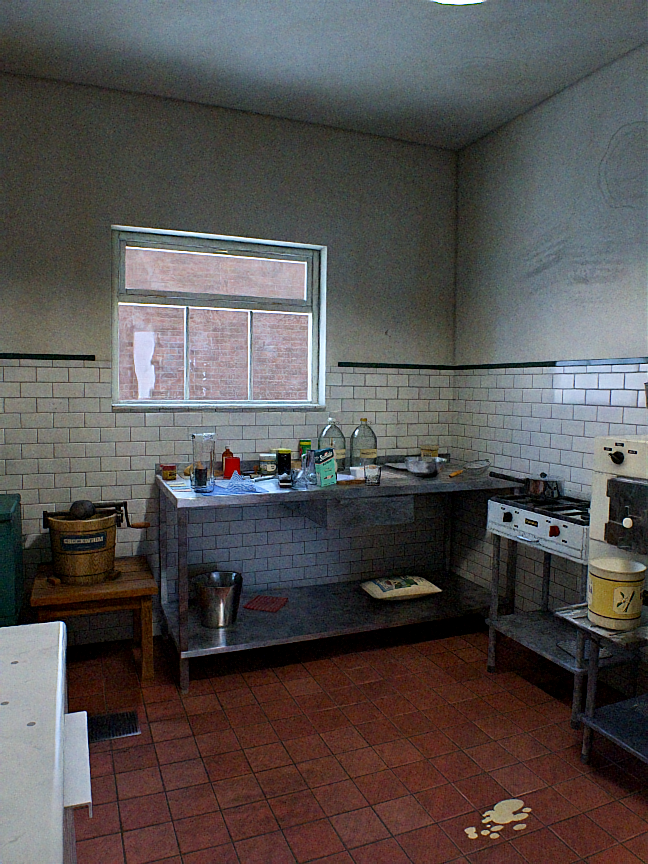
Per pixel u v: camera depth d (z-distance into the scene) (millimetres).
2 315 2929
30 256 2957
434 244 3824
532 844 1781
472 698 2688
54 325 3024
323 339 3618
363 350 3687
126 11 2379
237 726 2439
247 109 3289
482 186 3621
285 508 3567
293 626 2992
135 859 1703
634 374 2647
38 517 3056
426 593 3373
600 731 2087
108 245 3093
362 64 2800
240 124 3304
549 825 1866
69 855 932
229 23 2474
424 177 3763
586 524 2360
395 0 2305
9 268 2925
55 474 3074
